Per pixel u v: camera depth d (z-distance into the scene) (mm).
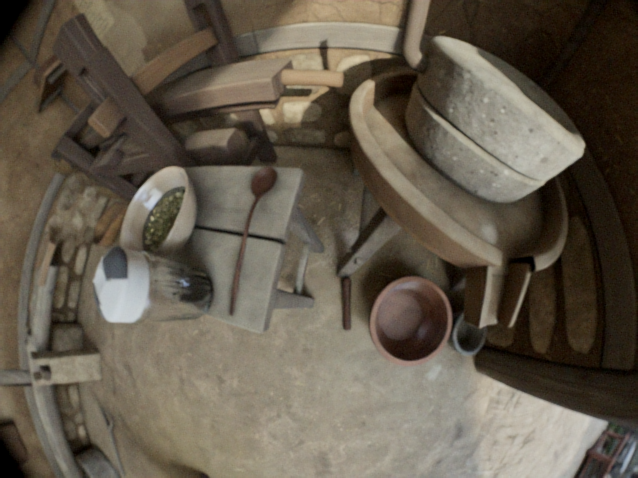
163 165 323
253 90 273
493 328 489
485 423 408
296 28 331
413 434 437
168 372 503
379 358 556
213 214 239
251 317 193
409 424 456
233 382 518
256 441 429
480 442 370
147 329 562
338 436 450
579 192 214
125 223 167
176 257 216
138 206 187
